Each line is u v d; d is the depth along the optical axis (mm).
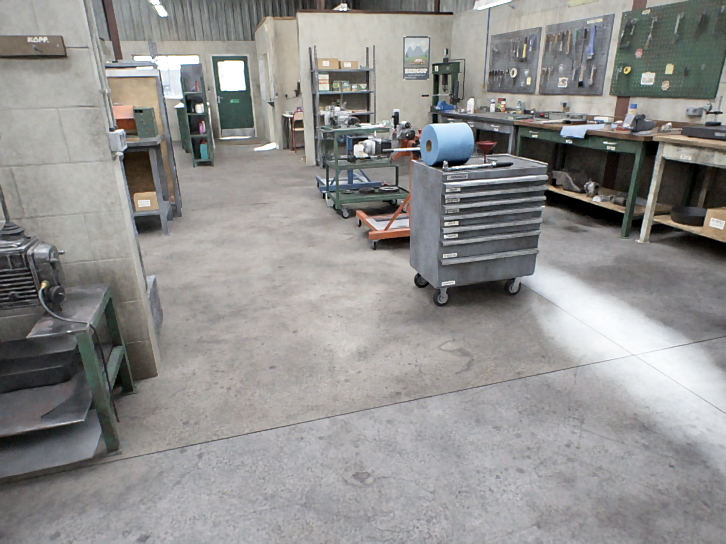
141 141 4355
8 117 1869
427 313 3019
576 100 5711
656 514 1603
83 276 2155
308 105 8126
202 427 2058
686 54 4310
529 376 2363
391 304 3151
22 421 1700
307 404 2190
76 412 1741
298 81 10511
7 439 2006
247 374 2426
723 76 4042
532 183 2902
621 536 1529
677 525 1562
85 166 2003
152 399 2249
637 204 4570
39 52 1808
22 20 1776
